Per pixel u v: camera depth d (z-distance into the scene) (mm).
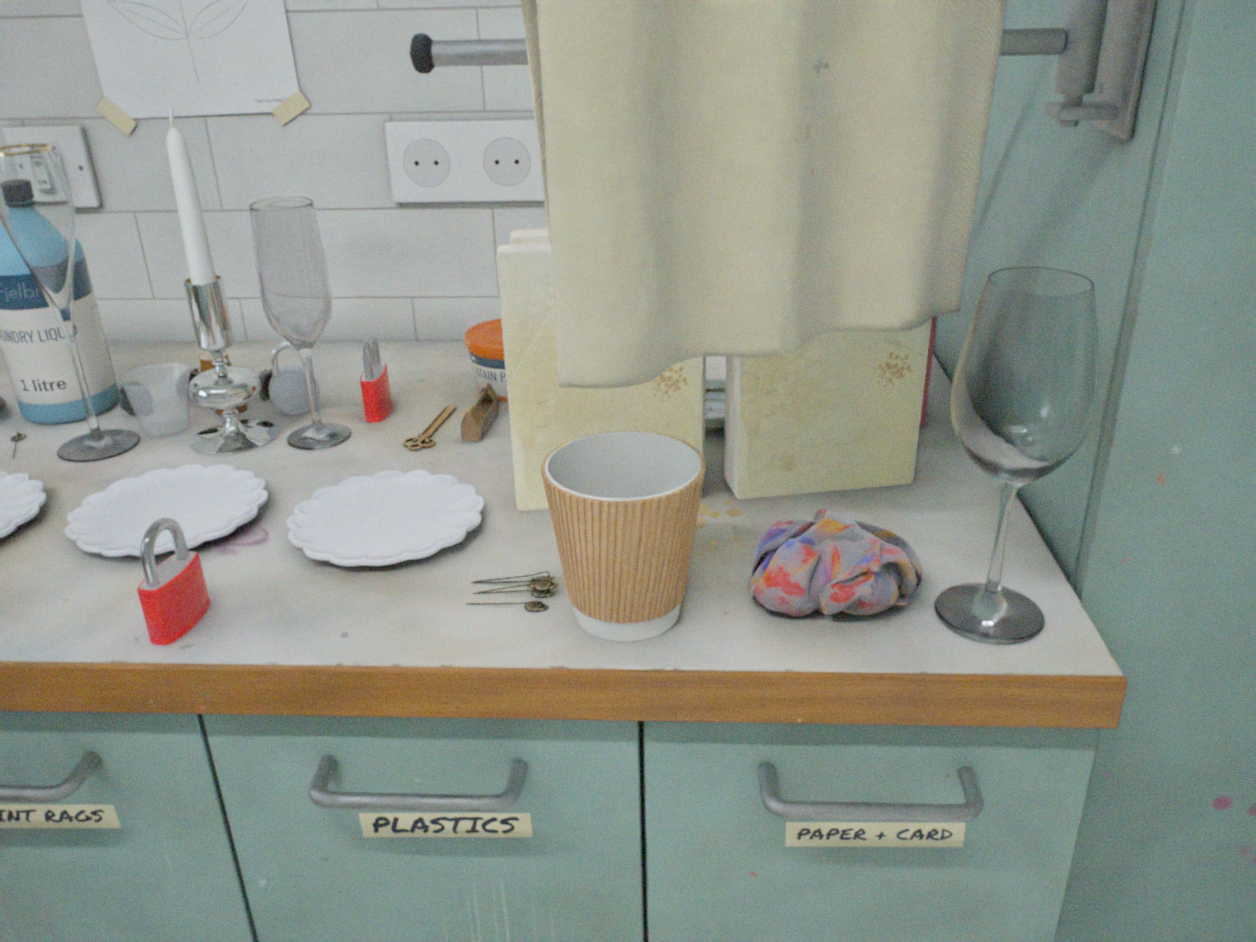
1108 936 876
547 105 502
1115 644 750
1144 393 668
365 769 725
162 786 742
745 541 800
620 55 496
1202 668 756
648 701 666
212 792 742
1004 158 911
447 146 1124
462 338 1227
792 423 837
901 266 625
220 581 766
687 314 592
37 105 1136
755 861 744
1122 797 811
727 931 776
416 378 1119
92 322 1022
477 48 665
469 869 762
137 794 746
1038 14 823
